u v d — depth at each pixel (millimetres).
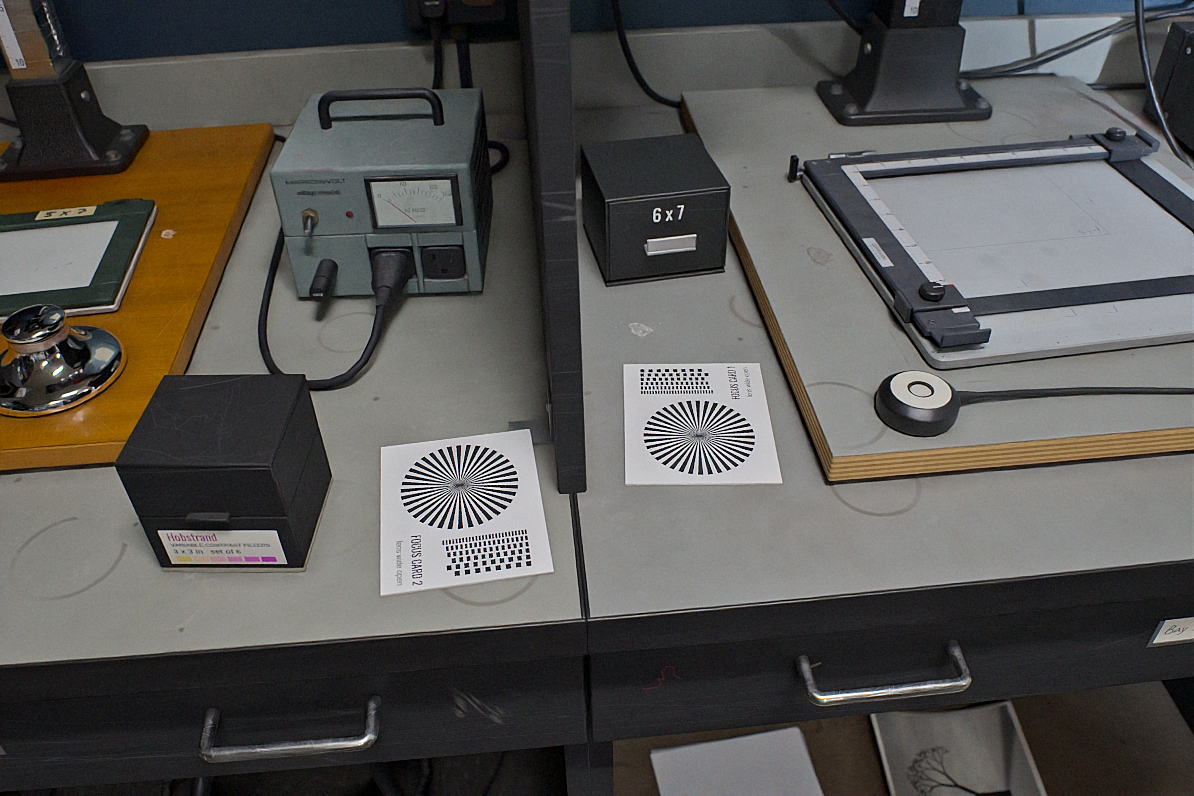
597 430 658
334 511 603
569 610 541
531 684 606
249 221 891
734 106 1007
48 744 600
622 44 966
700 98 1024
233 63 1007
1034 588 559
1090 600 572
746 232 805
